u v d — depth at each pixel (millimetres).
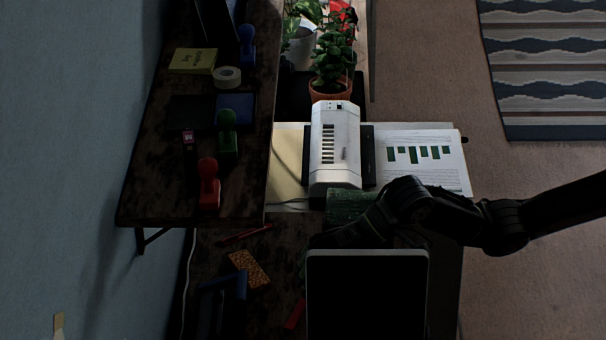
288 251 2214
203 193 1572
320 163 2377
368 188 2423
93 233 1429
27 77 1125
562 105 4056
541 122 3962
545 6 4735
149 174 1644
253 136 1726
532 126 3941
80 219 1357
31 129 1140
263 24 2045
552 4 4749
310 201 2347
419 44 4482
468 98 4121
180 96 1819
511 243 1946
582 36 4502
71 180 1311
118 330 1592
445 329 2524
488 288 3223
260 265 2179
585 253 3348
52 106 1223
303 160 2458
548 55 4373
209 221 1557
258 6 2108
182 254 2239
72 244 1316
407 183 1753
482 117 4007
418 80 4240
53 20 1227
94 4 1432
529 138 3876
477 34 4545
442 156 2509
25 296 1120
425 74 4277
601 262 3311
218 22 2042
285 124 2650
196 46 1974
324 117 2533
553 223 1957
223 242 2234
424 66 4330
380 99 4127
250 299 2095
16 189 1088
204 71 1889
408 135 2586
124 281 1635
